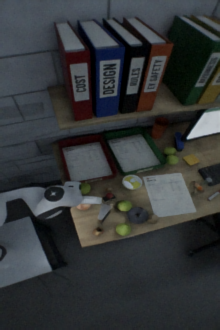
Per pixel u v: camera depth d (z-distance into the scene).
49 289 1.406
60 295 1.385
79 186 0.867
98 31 0.553
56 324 1.279
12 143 1.159
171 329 1.272
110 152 1.212
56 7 0.558
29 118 1.004
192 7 0.646
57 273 1.471
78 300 1.370
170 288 1.424
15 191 0.713
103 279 1.456
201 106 0.796
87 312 1.327
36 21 0.583
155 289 1.420
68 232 1.652
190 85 0.705
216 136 1.321
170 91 0.843
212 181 1.110
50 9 0.560
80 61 0.498
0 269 0.999
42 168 1.543
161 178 1.136
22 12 0.548
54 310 1.328
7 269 1.000
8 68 0.714
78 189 0.850
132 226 0.986
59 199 0.703
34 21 0.581
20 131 1.079
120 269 1.499
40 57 0.707
